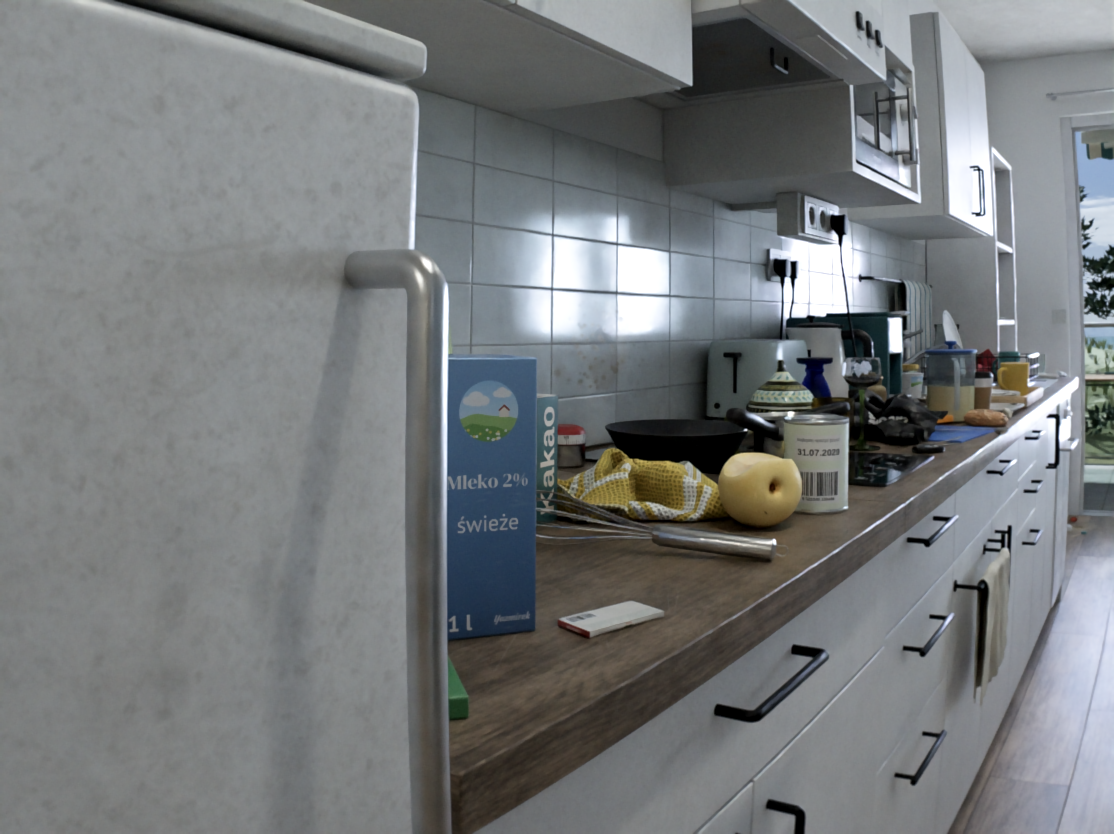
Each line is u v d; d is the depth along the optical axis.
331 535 0.351
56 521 0.257
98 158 0.279
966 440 1.598
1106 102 4.844
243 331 0.324
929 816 1.377
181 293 0.303
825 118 1.685
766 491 0.921
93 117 0.278
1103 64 4.867
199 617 0.297
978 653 1.551
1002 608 1.618
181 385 0.300
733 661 0.644
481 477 0.610
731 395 1.865
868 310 2.993
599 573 0.771
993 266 3.583
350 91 0.374
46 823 0.234
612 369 1.661
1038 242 5.003
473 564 0.601
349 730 0.347
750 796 0.711
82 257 0.273
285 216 0.343
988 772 1.933
